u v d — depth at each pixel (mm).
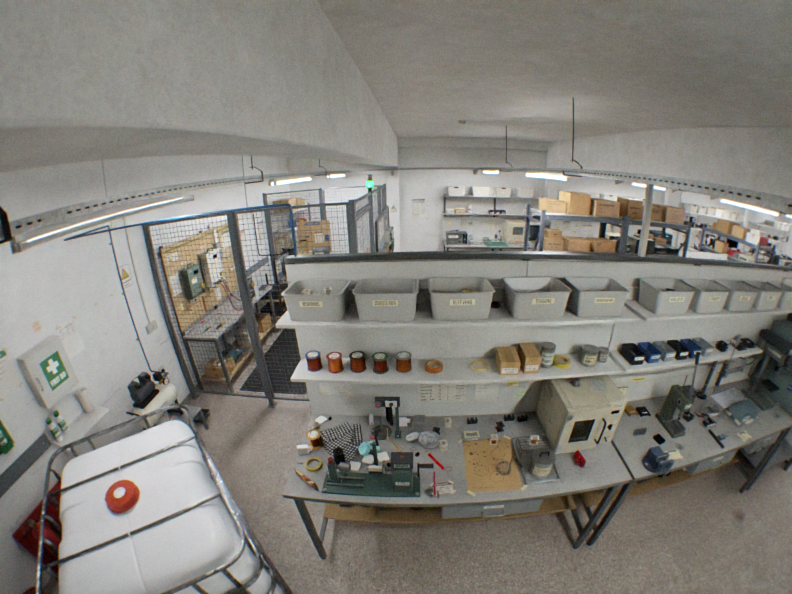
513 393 2039
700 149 2274
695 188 1099
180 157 3284
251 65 551
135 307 2719
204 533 1032
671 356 1688
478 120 4029
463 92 2495
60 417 1617
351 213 2698
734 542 1368
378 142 2966
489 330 1870
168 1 273
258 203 5557
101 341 2240
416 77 2059
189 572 865
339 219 7262
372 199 3814
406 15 1076
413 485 1595
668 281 1666
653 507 1961
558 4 853
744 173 1777
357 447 1874
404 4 975
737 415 1584
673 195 6405
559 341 1883
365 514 2104
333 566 1857
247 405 3537
